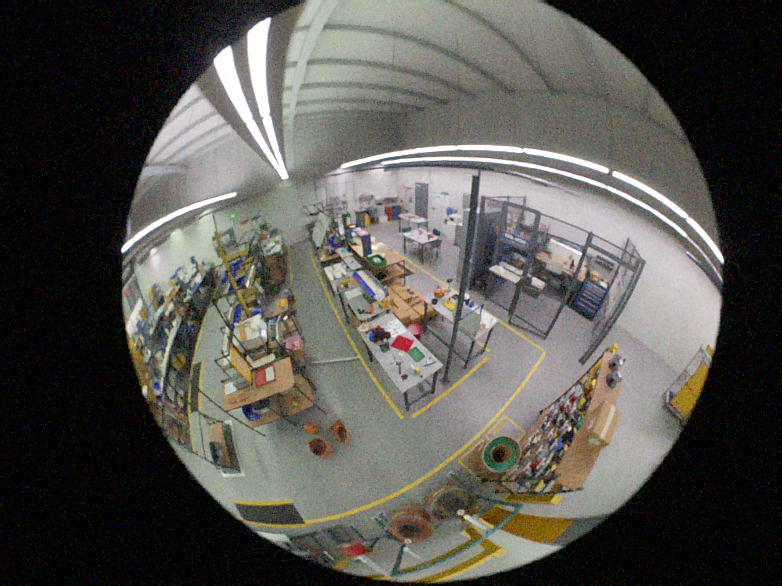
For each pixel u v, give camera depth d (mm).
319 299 4412
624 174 916
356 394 2479
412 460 1668
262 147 996
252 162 4766
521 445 1591
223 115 200
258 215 6066
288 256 6645
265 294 4126
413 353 2261
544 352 3071
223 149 3303
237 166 4309
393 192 10174
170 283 2103
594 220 3376
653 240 1942
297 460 1336
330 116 5911
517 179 4838
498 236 3635
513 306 3874
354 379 2705
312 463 1378
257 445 1245
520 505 437
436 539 562
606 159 2409
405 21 856
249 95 228
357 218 9571
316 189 7455
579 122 2469
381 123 7652
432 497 941
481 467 1206
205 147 2151
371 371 2867
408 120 7396
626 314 3037
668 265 1597
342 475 1343
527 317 3648
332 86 2979
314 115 4874
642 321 2537
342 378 2692
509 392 2482
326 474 1294
